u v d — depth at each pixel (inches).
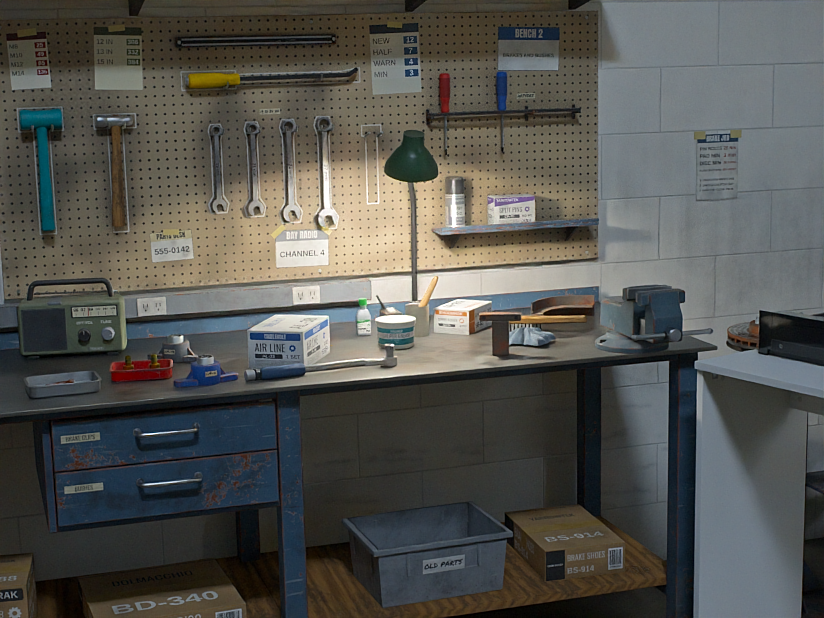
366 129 163.15
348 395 168.69
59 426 130.15
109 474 132.31
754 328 164.53
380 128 163.64
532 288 173.65
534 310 162.87
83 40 152.00
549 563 155.01
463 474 174.97
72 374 137.12
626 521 183.12
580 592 153.01
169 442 133.55
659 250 178.07
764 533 150.87
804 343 139.52
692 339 151.66
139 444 132.70
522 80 167.94
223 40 155.98
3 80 150.20
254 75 158.21
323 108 161.22
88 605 143.86
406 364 142.73
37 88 151.38
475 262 169.96
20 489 158.70
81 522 132.25
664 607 170.06
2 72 150.03
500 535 151.30
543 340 149.44
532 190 170.66
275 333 141.07
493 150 168.30
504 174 169.22
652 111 174.61
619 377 179.33
